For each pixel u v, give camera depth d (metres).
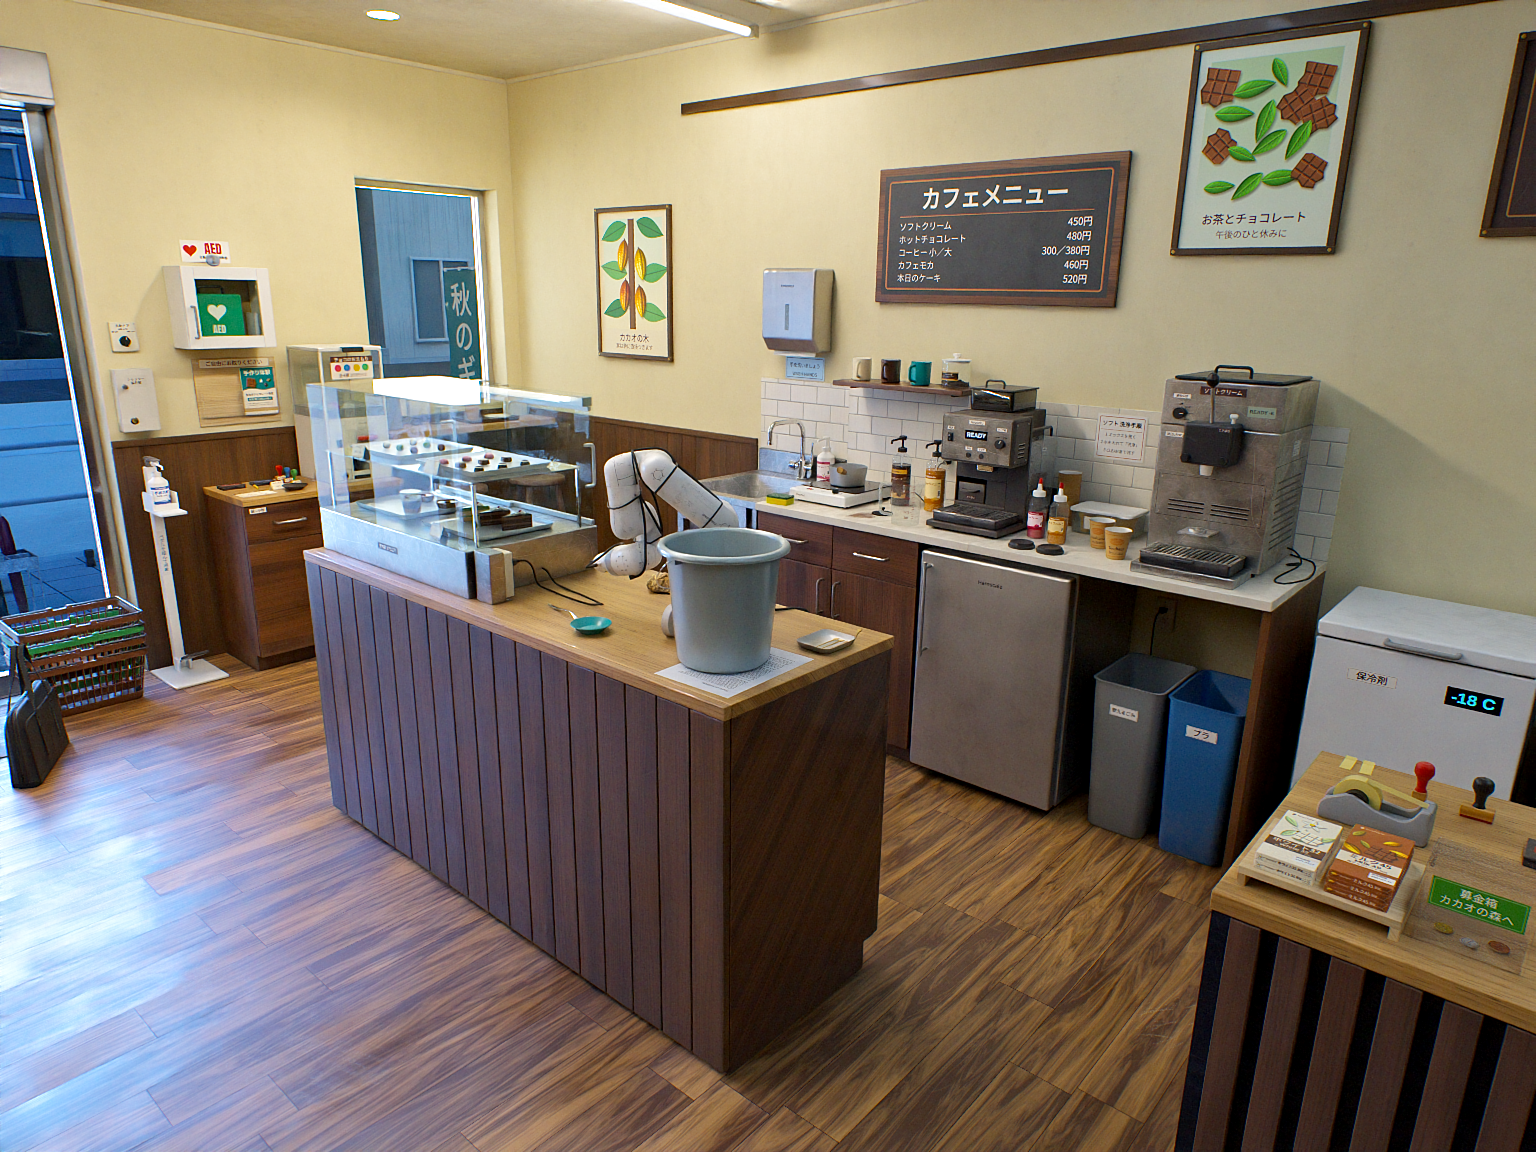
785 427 4.519
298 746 3.824
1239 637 3.407
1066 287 3.533
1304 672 3.237
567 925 2.534
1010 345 3.741
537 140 5.250
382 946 2.675
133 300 4.224
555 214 5.273
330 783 3.545
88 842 3.148
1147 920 2.839
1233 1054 1.429
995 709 3.396
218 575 4.644
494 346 5.690
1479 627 2.715
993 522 3.383
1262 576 2.993
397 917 2.799
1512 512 2.843
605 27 4.215
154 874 2.983
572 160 5.105
